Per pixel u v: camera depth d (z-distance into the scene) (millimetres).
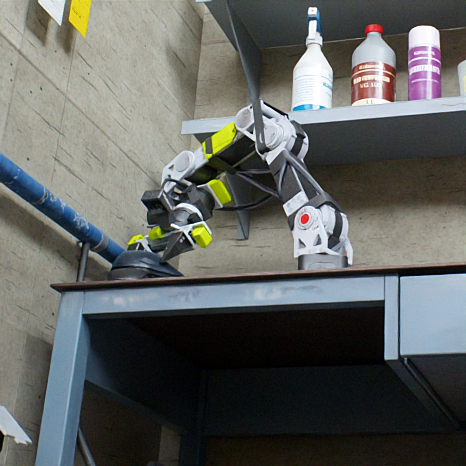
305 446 1998
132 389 1748
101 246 1797
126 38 2088
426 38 2099
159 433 2072
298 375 2003
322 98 2098
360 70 2124
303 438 2006
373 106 2000
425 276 1460
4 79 1638
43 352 1678
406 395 1935
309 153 2207
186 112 2362
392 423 1918
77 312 1585
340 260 1678
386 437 1969
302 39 2398
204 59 2470
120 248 1863
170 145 2256
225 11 2301
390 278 1486
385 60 2131
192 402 1989
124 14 2089
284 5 2272
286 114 1954
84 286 1592
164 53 2270
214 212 2277
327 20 2322
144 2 2190
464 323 1416
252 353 1932
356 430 1929
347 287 1496
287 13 2301
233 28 2259
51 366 1555
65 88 1827
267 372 2021
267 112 1912
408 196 2181
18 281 1626
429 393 1624
